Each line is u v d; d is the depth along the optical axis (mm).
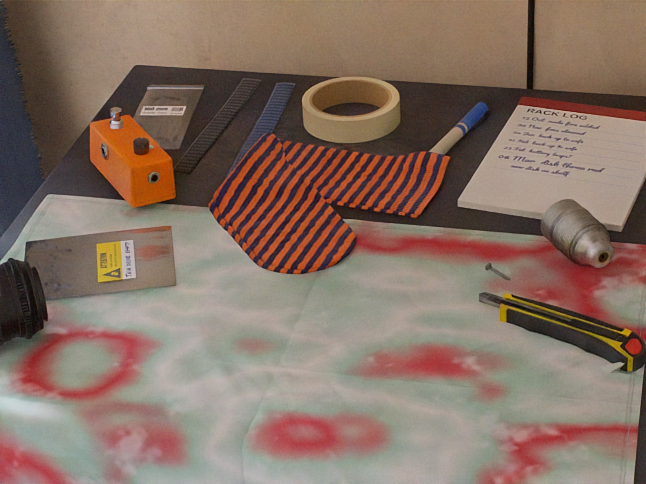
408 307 1306
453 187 1468
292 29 1745
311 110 1562
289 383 1227
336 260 1365
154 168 1448
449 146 1520
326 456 1156
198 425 1187
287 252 1379
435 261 1362
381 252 1379
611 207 1409
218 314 1313
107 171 1495
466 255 1367
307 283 1344
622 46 1659
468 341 1261
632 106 1582
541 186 1447
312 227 1411
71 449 1207
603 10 1644
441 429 1170
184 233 1425
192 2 1758
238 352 1266
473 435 1162
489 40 1693
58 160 1915
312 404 1204
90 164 1545
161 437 1185
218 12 1757
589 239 1317
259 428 1180
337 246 1382
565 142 1513
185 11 1766
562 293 1311
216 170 1520
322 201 1449
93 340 1292
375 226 1416
